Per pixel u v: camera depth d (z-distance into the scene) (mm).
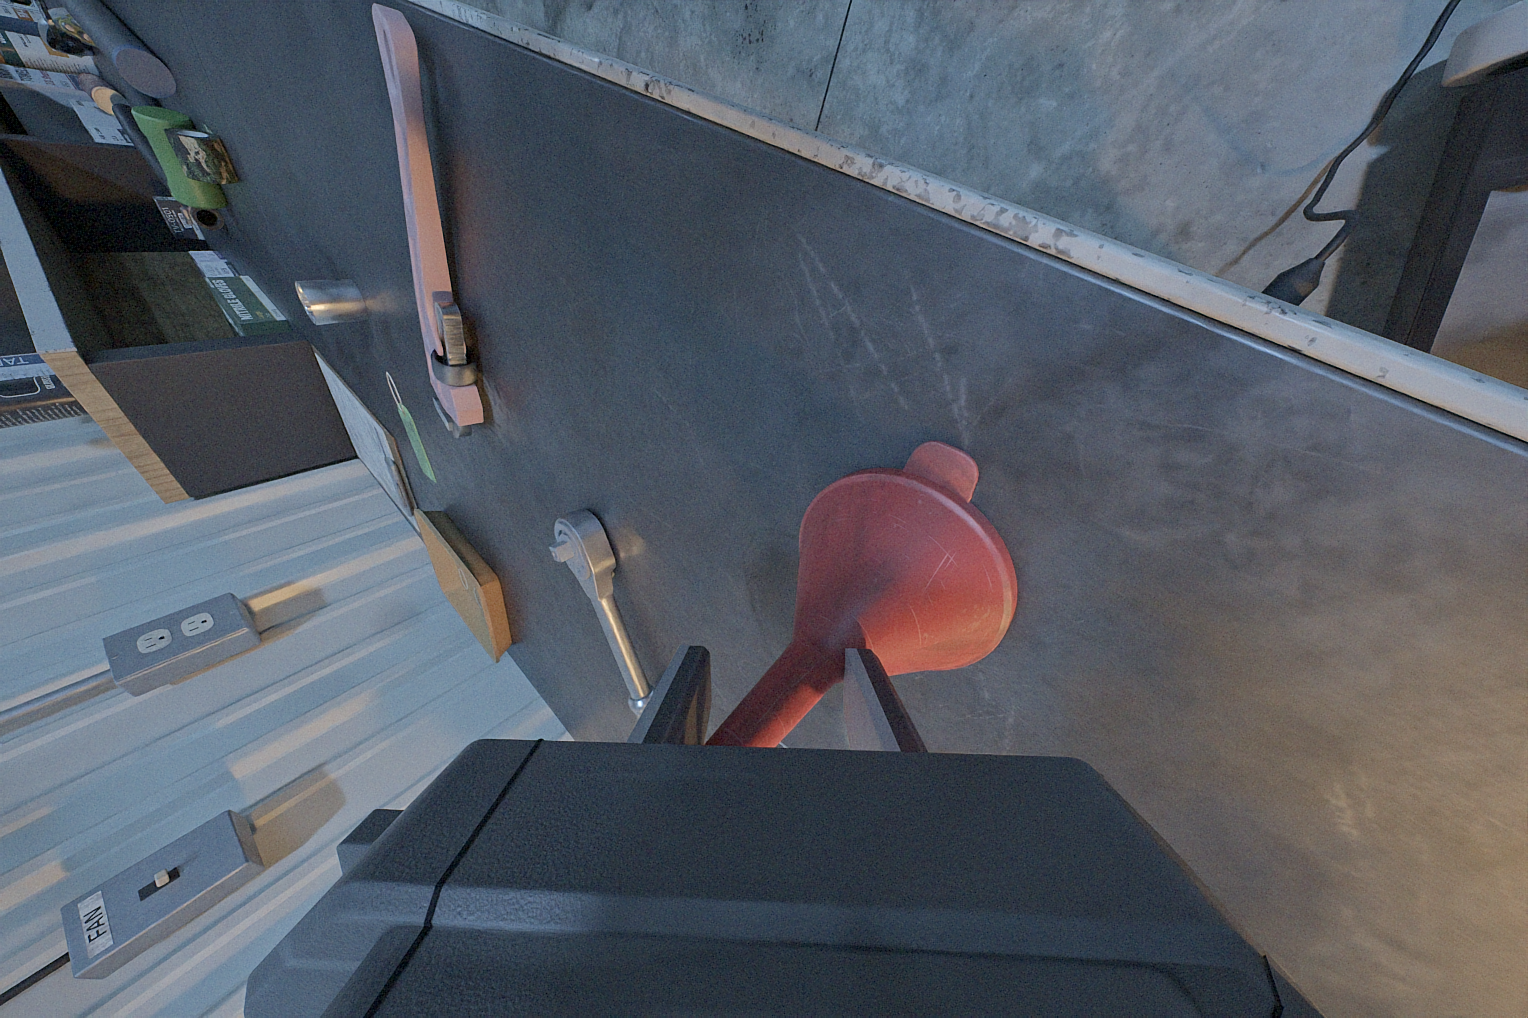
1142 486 115
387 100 285
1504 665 89
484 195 257
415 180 266
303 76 355
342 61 304
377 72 280
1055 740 159
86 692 570
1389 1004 125
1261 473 100
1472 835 101
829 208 138
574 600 428
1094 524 125
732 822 55
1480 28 478
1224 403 100
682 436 227
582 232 215
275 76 395
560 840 53
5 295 809
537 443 343
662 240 185
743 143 147
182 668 605
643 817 56
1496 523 83
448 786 60
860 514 150
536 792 59
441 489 594
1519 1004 107
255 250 781
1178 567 117
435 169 281
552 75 189
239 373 749
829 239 142
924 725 197
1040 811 56
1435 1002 118
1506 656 89
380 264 410
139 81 647
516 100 209
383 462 764
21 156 1067
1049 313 114
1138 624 128
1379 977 124
